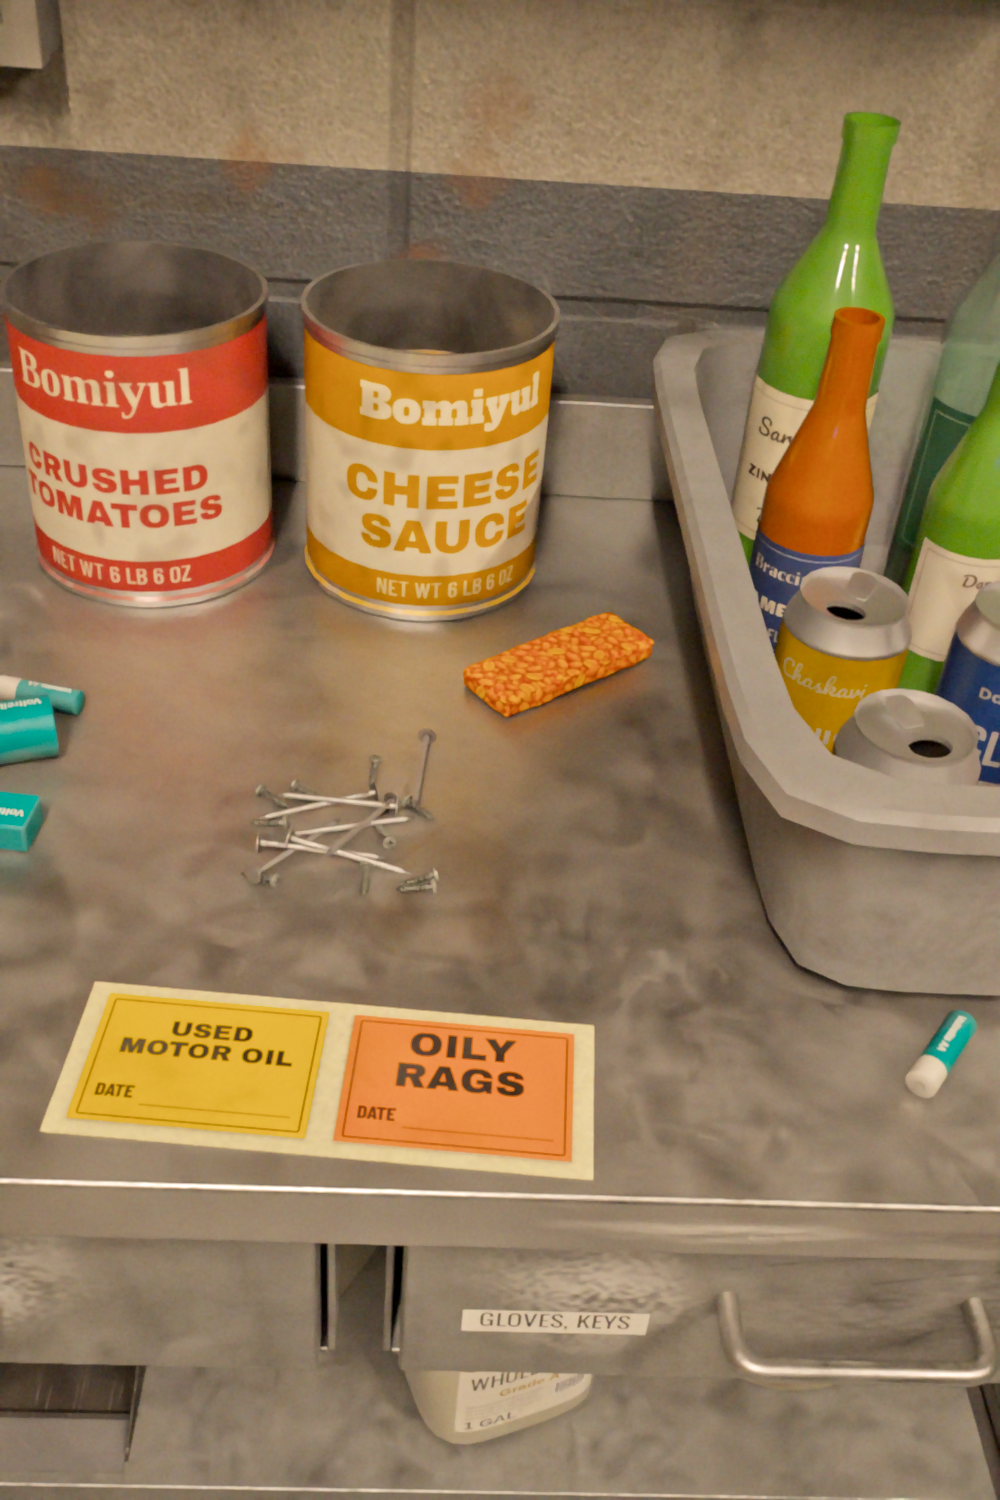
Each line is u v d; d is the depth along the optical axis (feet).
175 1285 2.248
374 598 3.048
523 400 2.856
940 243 3.239
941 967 2.209
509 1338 2.353
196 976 2.233
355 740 2.725
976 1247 2.047
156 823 2.504
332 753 2.689
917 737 2.161
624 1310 2.309
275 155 3.104
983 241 3.238
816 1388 4.109
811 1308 2.313
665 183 3.151
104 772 2.602
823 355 2.788
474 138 3.088
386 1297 2.364
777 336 2.832
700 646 3.058
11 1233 1.993
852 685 2.430
